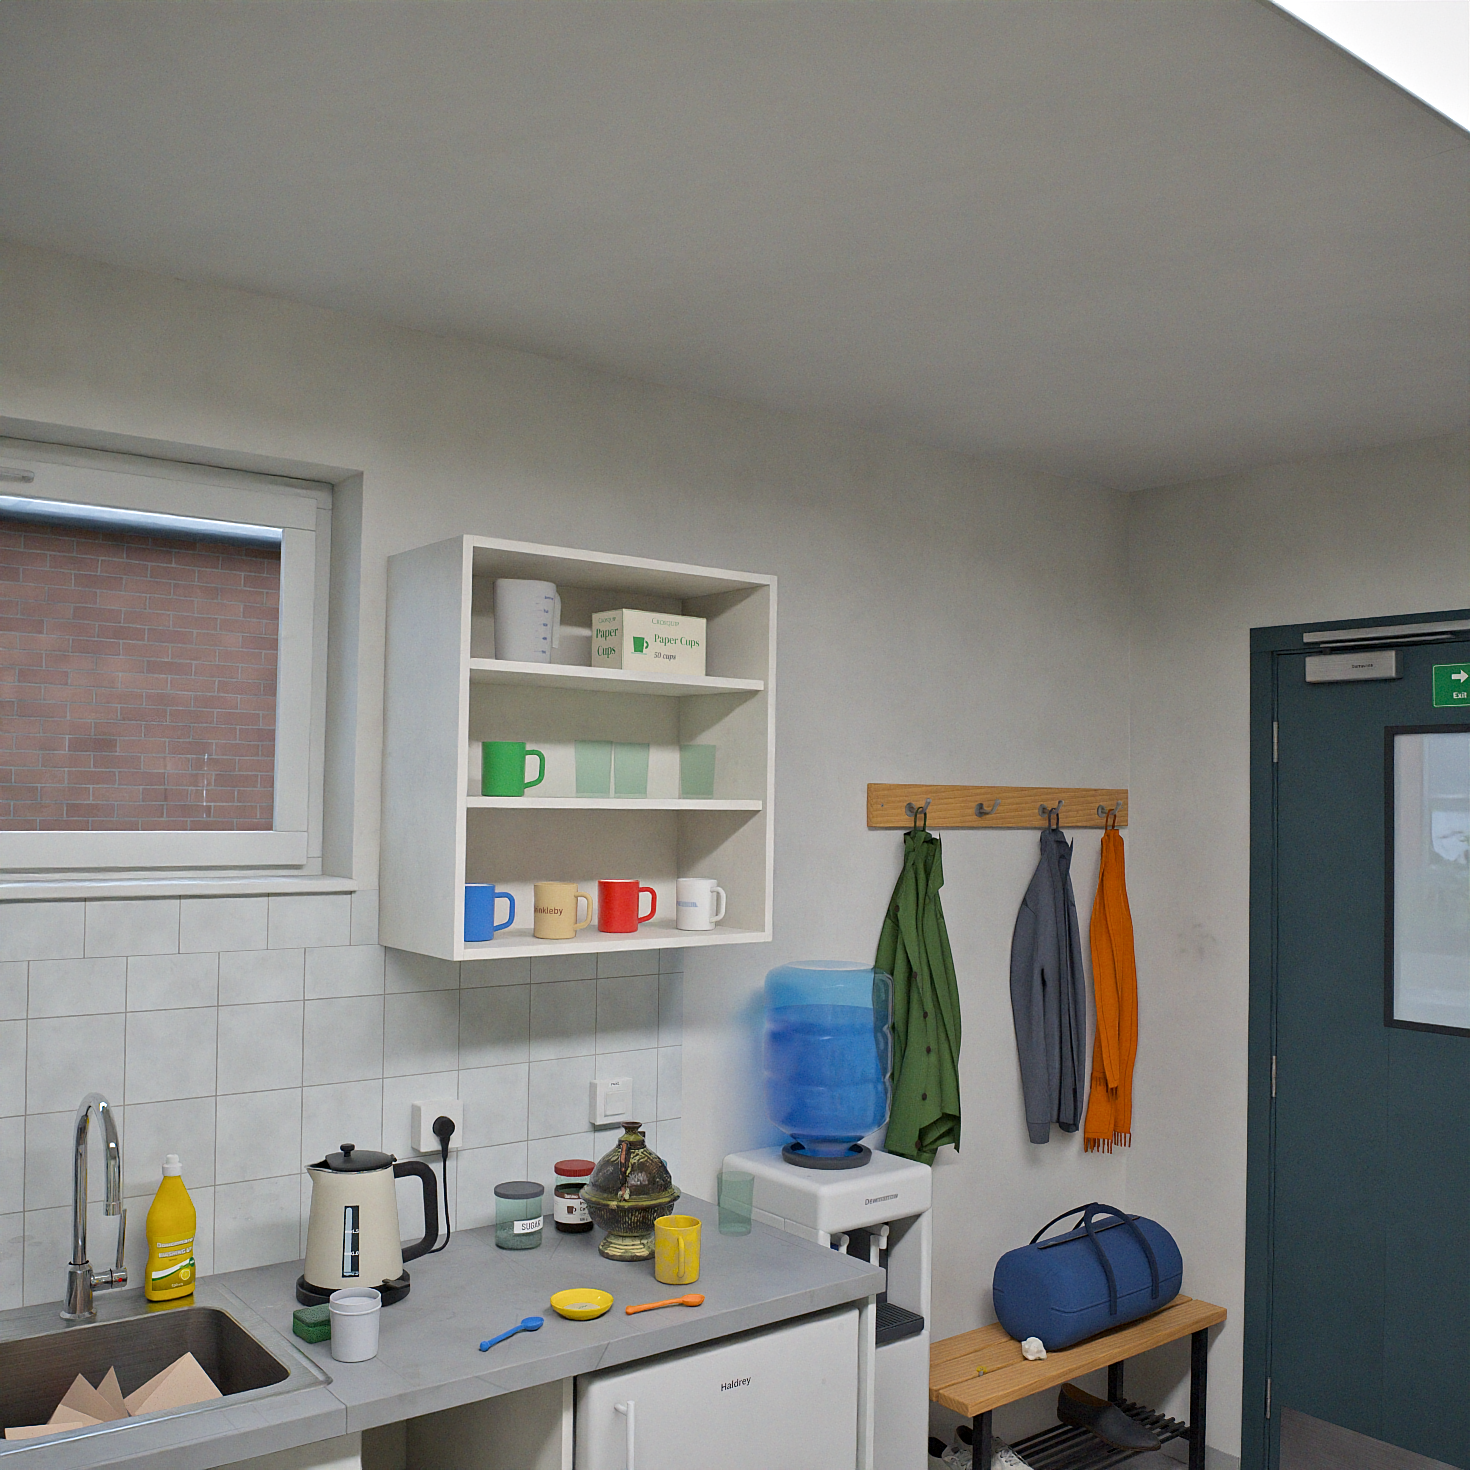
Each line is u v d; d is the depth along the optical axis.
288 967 2.461
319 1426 1.845
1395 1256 3.261
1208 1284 3.649
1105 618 3.870
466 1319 2.196
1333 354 2.694
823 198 2.039
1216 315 2.495
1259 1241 3.527
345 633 2.612
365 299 2.486
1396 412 3.082
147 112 1.785
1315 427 3.225
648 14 1.554
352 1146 2.300
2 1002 2.179
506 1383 2.015
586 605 2.848
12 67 1.665
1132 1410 3.647
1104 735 3.854
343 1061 2.517
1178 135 1.815
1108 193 2.000
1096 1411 3.503
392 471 2.611
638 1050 2.901
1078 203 2.037
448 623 2.394
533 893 2.564
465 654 2.361
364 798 2.563
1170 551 3.835
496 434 2.744
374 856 2.572
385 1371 1.986
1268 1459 3.490
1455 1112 3.169
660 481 2.978
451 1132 2.573
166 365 2.364
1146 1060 3.832
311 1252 2.254
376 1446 2.519
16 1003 2.192
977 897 3.534
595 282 2.393
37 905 2.215
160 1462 1.719
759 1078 3.100
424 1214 2.349
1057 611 3.747
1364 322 2.508
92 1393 1.910
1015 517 3.655
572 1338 2.128
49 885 2.218
